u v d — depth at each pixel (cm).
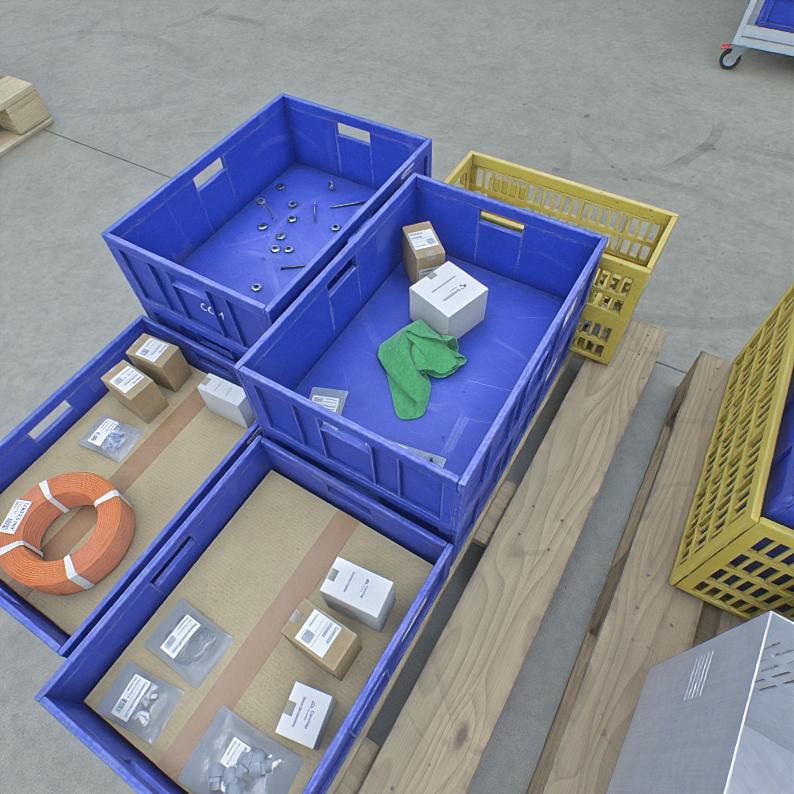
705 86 218.4
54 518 105.3
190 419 117.4
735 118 205.9
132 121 218.4
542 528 107.8
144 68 241.1
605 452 116.3
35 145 211.5
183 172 116.1
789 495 72.0
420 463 77.4
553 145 200.4
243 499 106.3
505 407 81.8
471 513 102.2
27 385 149.1
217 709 86.7
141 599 91.1
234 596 96.1
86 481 102.3
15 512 99.3
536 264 113.1
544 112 212.2
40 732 104.3
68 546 103.0
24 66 245.7
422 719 90.9
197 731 85.1
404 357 103.6
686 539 103.3
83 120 219.9
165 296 112.7
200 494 99.2
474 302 105.9
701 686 69.9
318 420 86.1
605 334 131.0
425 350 104.4
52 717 105.6
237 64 240.3
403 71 232.4
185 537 94.5
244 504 105.4
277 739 84.2
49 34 261.9
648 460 130.9
